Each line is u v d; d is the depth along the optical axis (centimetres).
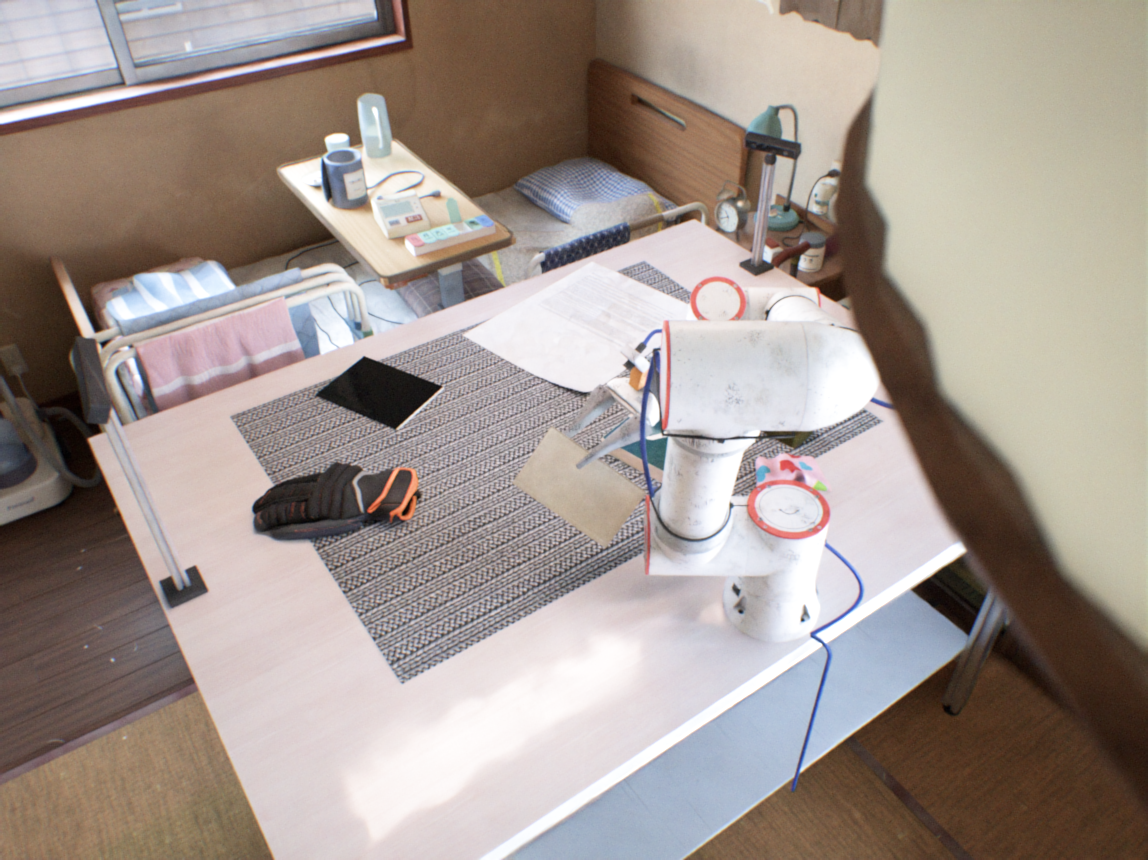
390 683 133.9
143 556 153.1
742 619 139.1
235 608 144.6
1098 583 9.0
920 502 160.9
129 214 291.5
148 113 278.6
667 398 92.9
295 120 304.4
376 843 116.1
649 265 222.6
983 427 10.9
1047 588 9.4
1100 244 8.4
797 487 133.6
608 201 329.0
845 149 18.3
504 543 154.4
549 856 175.6
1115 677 8.6
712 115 302.6
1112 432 8.3
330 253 317.6
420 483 165.6
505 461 169.8
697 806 182.9
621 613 143.2
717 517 120.3
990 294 10.2
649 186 335.5
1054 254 9.1
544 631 140.7
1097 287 8.4
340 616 143.3
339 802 120.3
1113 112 7.9
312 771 123.6
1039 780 211.0
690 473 108.8
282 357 199.3
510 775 122.9
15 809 208.1
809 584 134.8
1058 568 9.4
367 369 190.4
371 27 307.8
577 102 361.9
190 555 153.2
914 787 210.0
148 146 283.7
